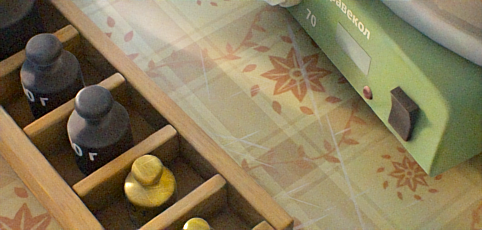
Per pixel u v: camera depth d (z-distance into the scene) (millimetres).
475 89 348
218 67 449
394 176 402
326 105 432
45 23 458
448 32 356
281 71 447
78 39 424
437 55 361
